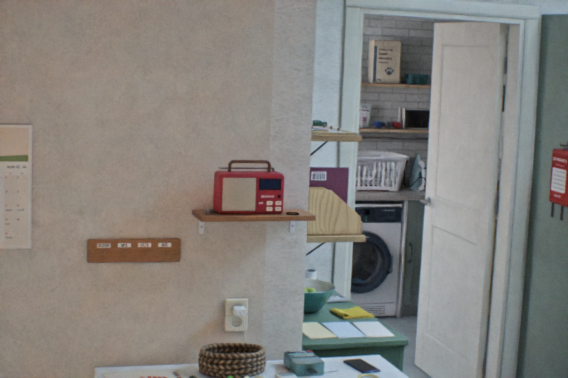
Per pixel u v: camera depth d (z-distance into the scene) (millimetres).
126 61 3508
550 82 5238
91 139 3511
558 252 5171
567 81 5083
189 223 3649
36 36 3411
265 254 3743
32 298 3529
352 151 5107
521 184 5393
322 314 4322
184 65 3565
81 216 3538
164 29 3528
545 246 5292
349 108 5067
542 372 5303
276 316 3788
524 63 5307
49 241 3519
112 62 3495
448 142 6101
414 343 7052
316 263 5149
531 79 5326
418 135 8200
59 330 3571
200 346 3723
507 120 5427
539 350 5336
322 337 3956
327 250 5155
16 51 3399
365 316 4294
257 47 3628
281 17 3637
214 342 3736
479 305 5654
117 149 3541
